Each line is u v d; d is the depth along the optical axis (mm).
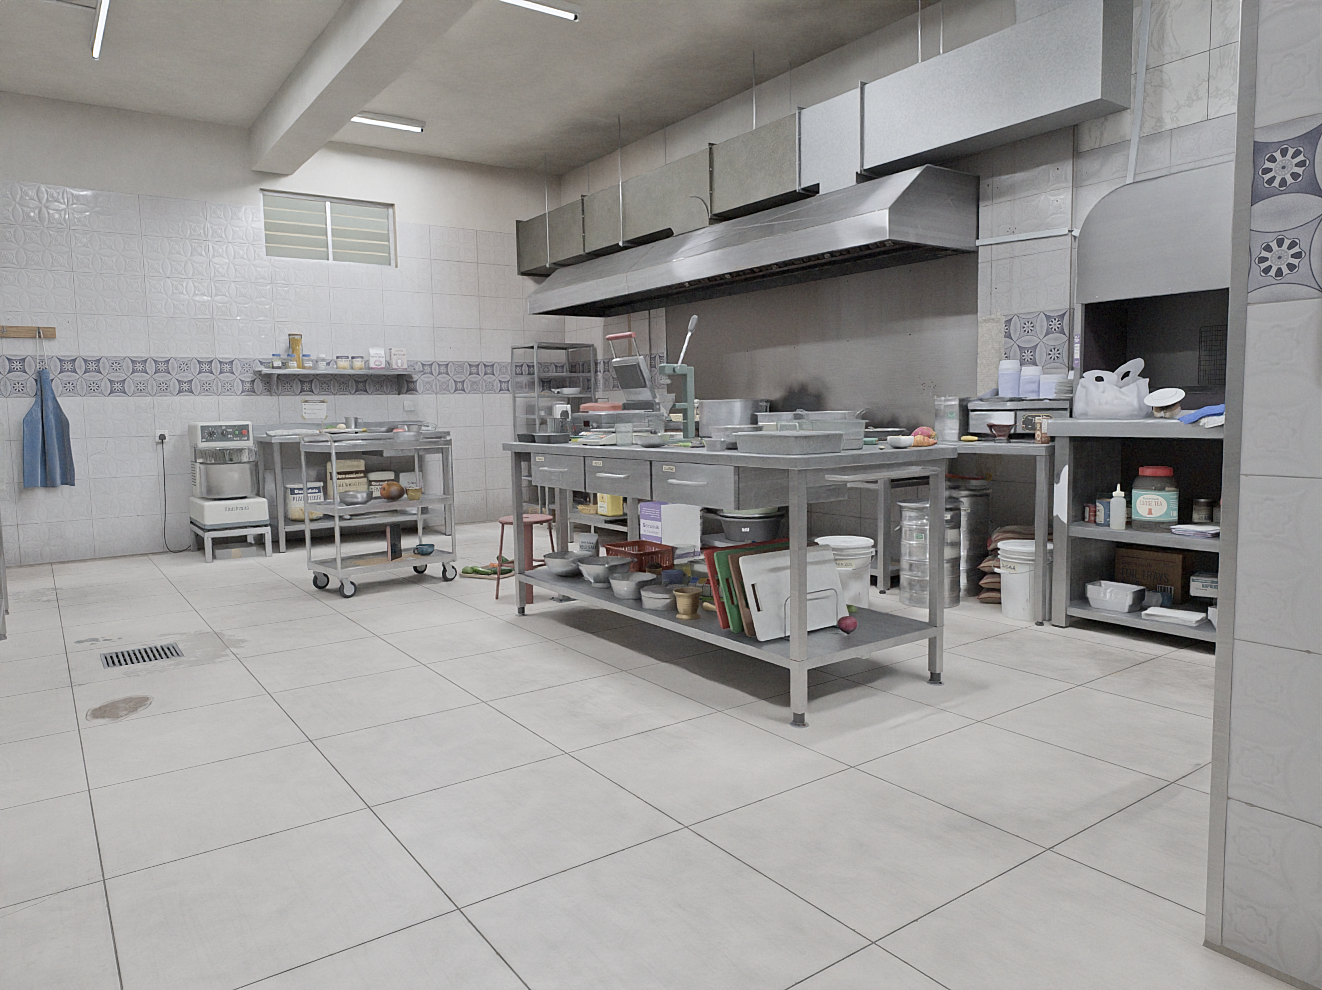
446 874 2004
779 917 1810
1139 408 3761
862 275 5623
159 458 6797
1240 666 1612
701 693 3234
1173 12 4037
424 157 7833
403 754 2713
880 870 1985
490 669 3586
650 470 3417
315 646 3996
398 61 4921
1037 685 3248
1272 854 1591
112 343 6573
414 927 1801
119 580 5718
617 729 2888
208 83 6047
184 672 3630
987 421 4515
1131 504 4154
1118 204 3850
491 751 2723
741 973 1634
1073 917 1790
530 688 3331
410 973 1653
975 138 4425
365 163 7544
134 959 1713
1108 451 4266
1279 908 1587
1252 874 1620
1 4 4839
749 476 3040
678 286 7042
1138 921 1772
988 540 4615
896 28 5287
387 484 5439
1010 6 4642
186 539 6939
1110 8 3871
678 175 6340
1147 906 1823
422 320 7916
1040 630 4022
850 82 5601
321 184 7350
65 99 6295
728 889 1919
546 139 7451
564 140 7488
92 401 6524
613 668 3566
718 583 3826
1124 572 4222
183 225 6791
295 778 2550
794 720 2887
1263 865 1604
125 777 2581
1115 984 1583
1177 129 4060
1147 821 2189
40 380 6307
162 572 5981
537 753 2700
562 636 4085
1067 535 4003
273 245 9945
